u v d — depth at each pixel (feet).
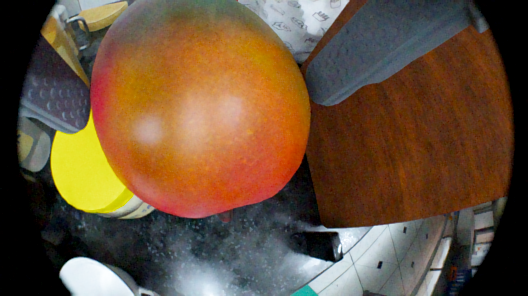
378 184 0.480
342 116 0.630
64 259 0.244
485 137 0.170
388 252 3.126
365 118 0.530
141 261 0.438
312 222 0.738
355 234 0.780
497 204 1.407
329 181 0.705
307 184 0.806
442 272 1.951
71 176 0.220
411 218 0.350
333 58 0.204
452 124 0.254
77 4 0.608
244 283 0.539
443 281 1.860
